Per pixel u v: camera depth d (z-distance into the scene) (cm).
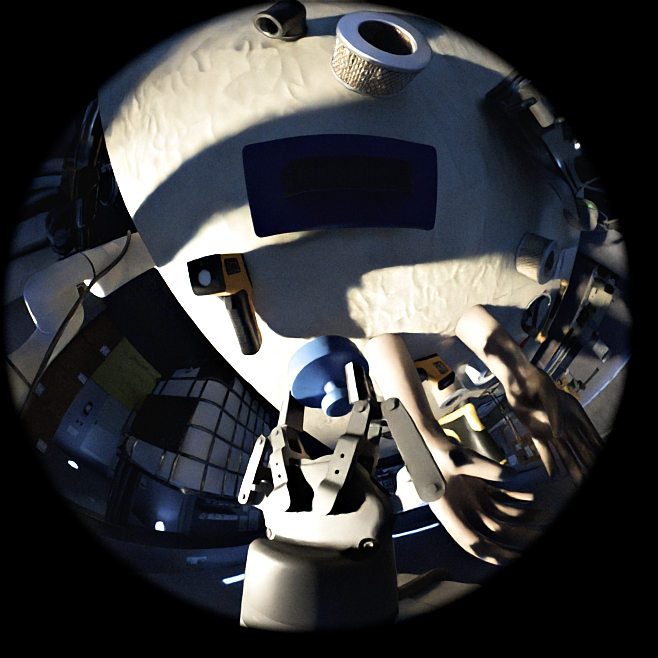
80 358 71.0
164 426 79.8
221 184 16.3
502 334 20.8
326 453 370.2
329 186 10.5
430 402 51.5
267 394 41.0
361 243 21.8
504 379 18.1
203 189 16.2
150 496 109.3
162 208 16.4
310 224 14.9
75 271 9.1
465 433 47.6
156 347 143.3
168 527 72.8
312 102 11.0
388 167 9.5
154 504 98.8
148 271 97.5
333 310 27.6
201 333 133.5
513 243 19.8
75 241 42.7
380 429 9.3
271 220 14.4
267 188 12.7
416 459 5.3
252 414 150.1
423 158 10.7
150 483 130.4
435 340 32.8
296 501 6.1
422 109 10.3
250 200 13.3
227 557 65.8
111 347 111.5
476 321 25.9
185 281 23.3
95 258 12.6
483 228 19.2
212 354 148.2
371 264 23.5
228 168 15.2
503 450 159.9
